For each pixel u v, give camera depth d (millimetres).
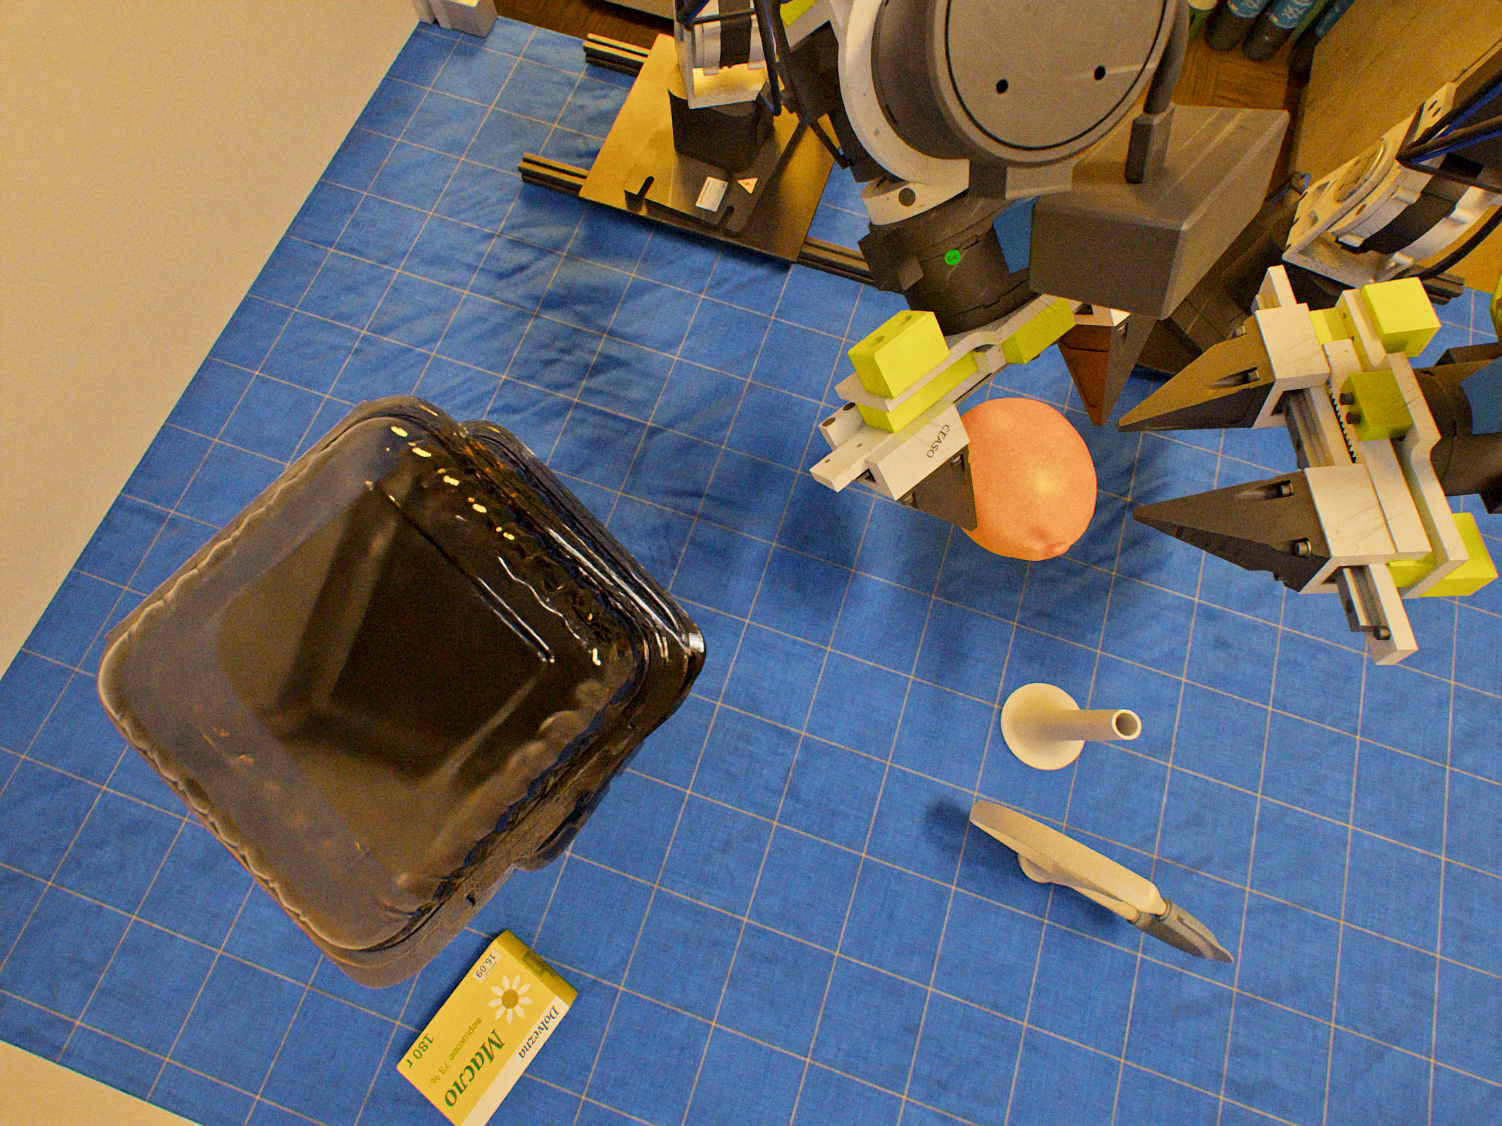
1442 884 537
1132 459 632
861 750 557
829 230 695
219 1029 496
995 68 160
